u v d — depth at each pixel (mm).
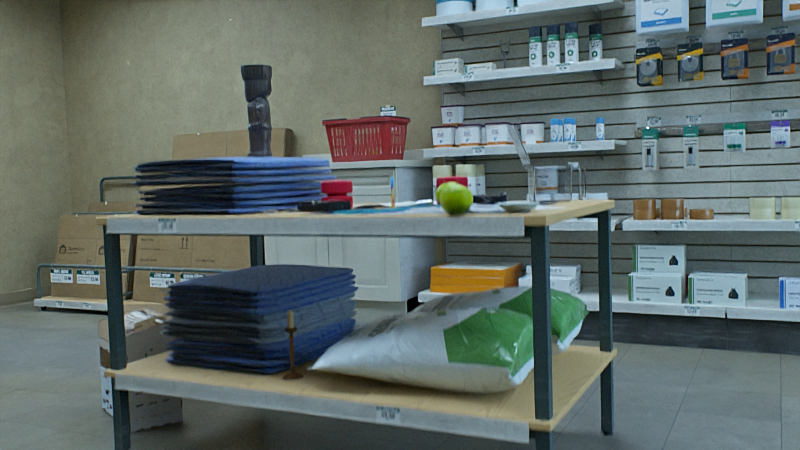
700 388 2787
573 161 3966
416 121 4371
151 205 2215
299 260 4243
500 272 3782
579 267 3820
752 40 3554
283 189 2383
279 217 1949
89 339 4022
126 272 4751
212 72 5003
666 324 3458
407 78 4378
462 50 4211
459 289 3884
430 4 4284
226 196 2104
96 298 4906
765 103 3551
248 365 2196
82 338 4054
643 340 3508
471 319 1865
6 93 5199
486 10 3825
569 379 2014
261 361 2183
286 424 2524
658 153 3709
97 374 3274
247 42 4861
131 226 2176
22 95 5307
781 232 3558
